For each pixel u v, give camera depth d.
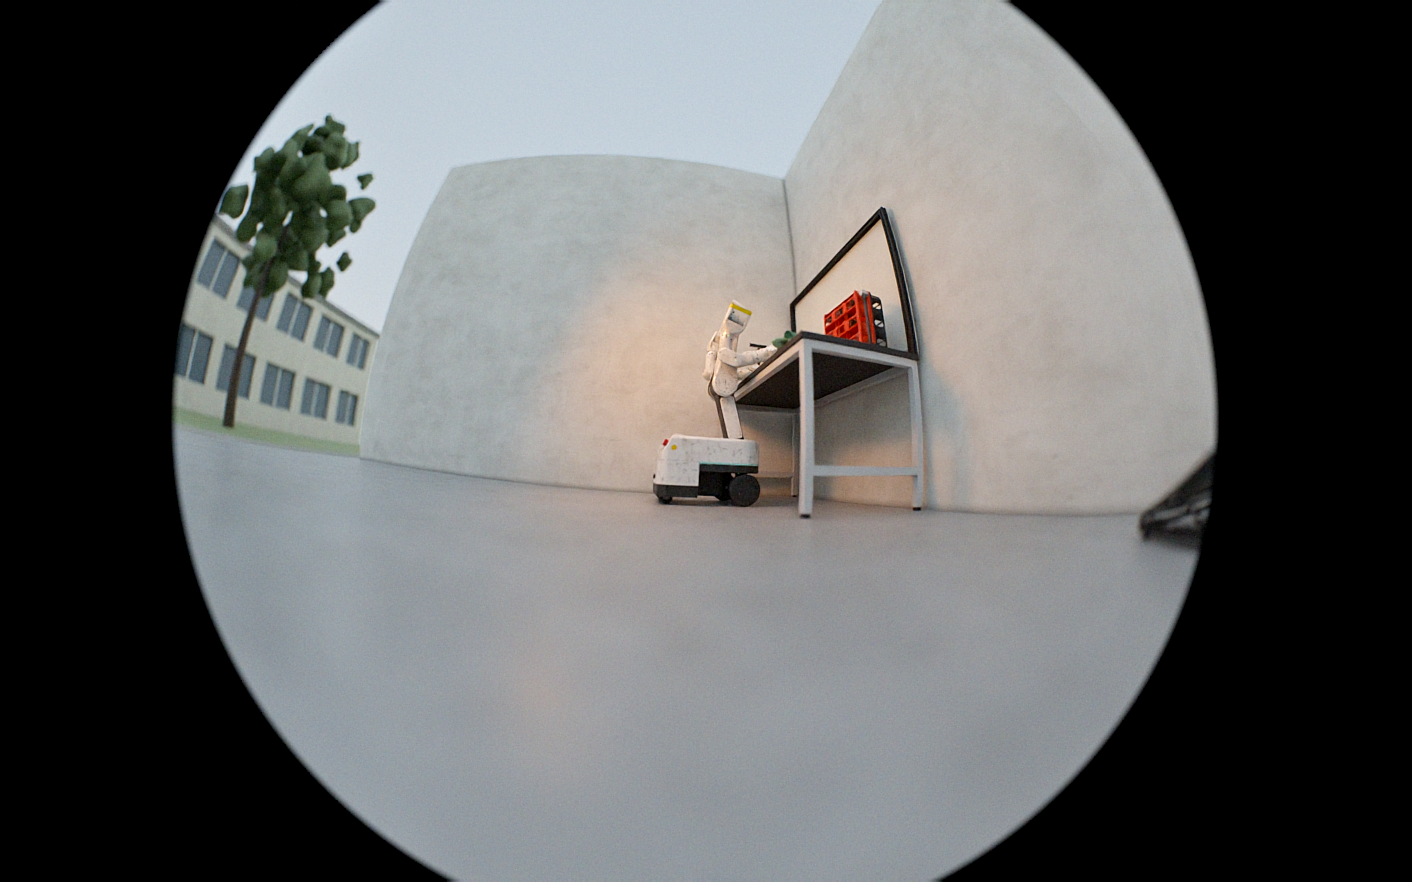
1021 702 0.103
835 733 0.143
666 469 1.834
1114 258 0.435
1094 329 0.593
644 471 2.833
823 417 2.710
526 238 2.981
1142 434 0.403
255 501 0.275
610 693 0.194
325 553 0.264
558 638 0.269
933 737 0.112
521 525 0.819
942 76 0.924
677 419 2.942
